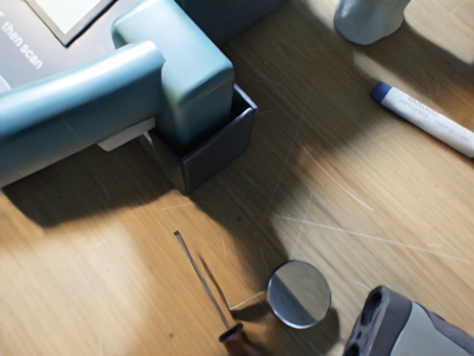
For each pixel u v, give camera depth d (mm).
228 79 200
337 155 305
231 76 201
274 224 284
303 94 322
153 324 257
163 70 192
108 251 271
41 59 252
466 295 276
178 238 262
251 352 237
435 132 306
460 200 299
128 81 183
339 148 307
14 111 161
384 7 307
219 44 318
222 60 196
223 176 294
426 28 349
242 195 290
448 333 233
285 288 258
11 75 254
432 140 314
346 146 308
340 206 292
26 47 255
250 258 275
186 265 270
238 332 240
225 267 272
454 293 276
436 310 272
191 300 263
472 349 230
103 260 269
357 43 336
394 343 228
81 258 268
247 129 253
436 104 325
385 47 341
